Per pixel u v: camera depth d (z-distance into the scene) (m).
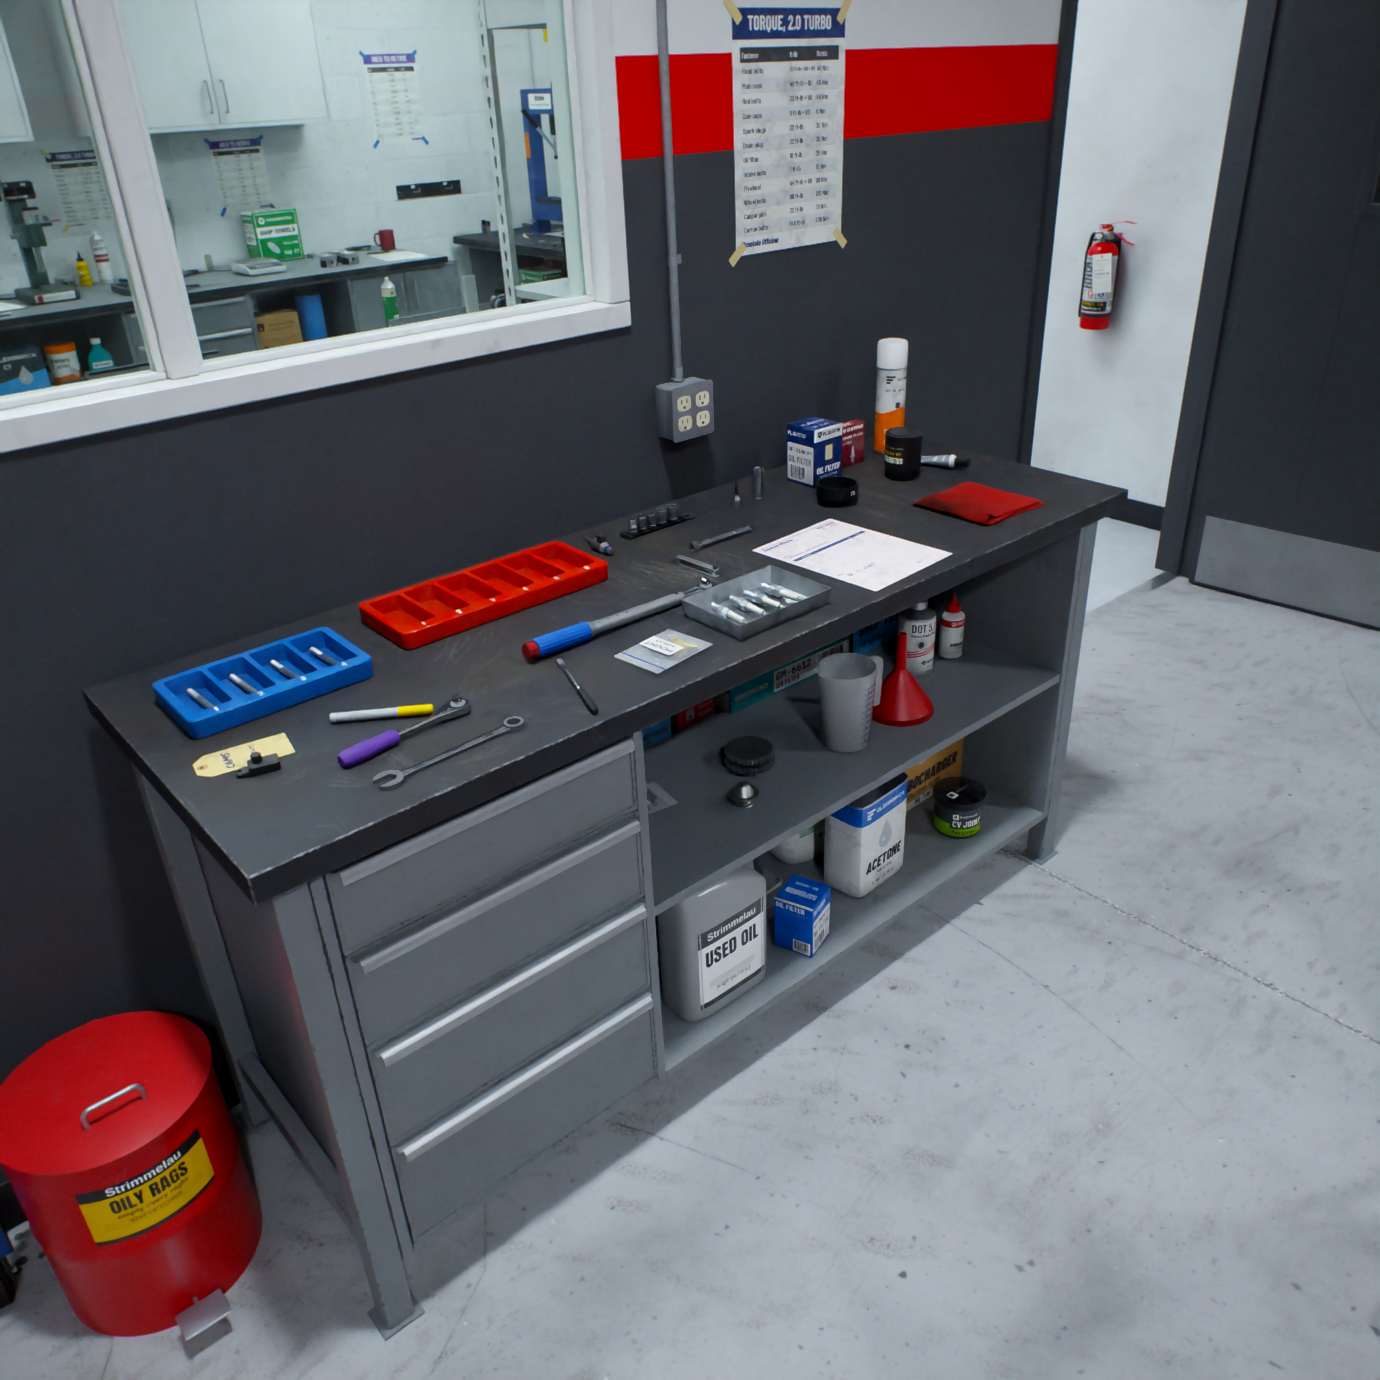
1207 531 3.935
